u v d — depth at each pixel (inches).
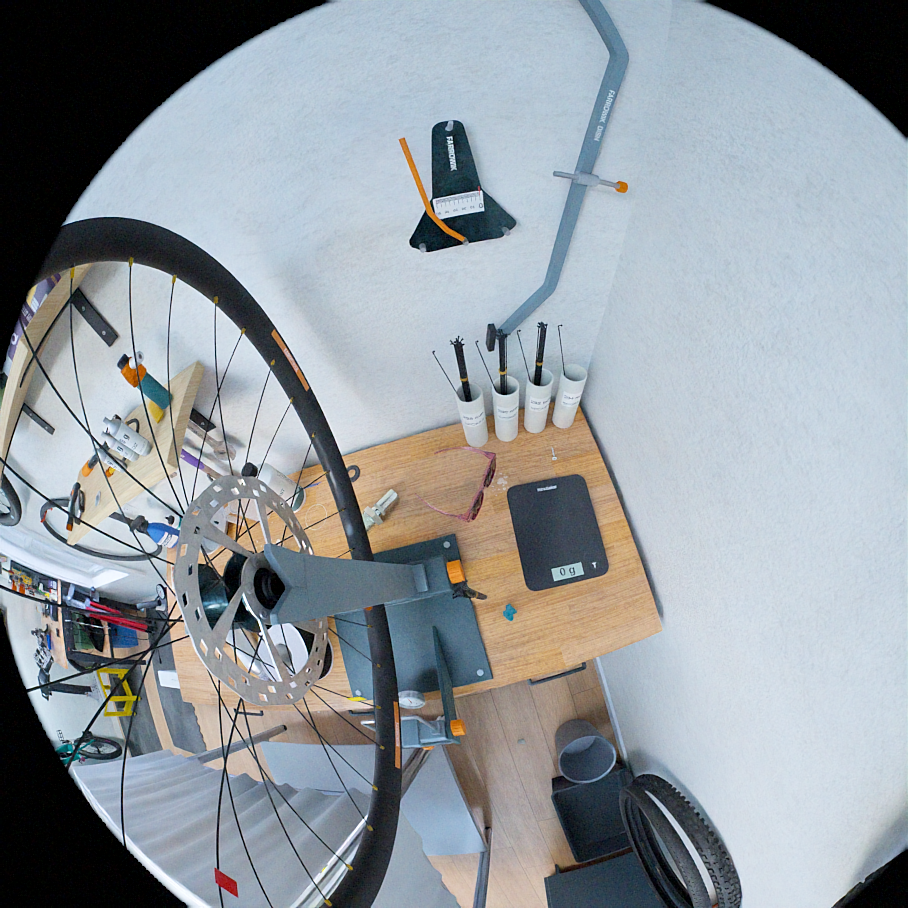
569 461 27.79
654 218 11.86
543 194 11.78
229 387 15.95
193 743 37.81
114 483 9.45
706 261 10.33
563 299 19.46
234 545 6.45
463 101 6.06
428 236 12.25
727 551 15.22
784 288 7.27
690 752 21.11
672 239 11.57
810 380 7.83
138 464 9.90
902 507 4.88
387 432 28.30
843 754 5.52
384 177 8.85
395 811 9.10
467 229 12.47
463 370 19.85
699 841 13.90
